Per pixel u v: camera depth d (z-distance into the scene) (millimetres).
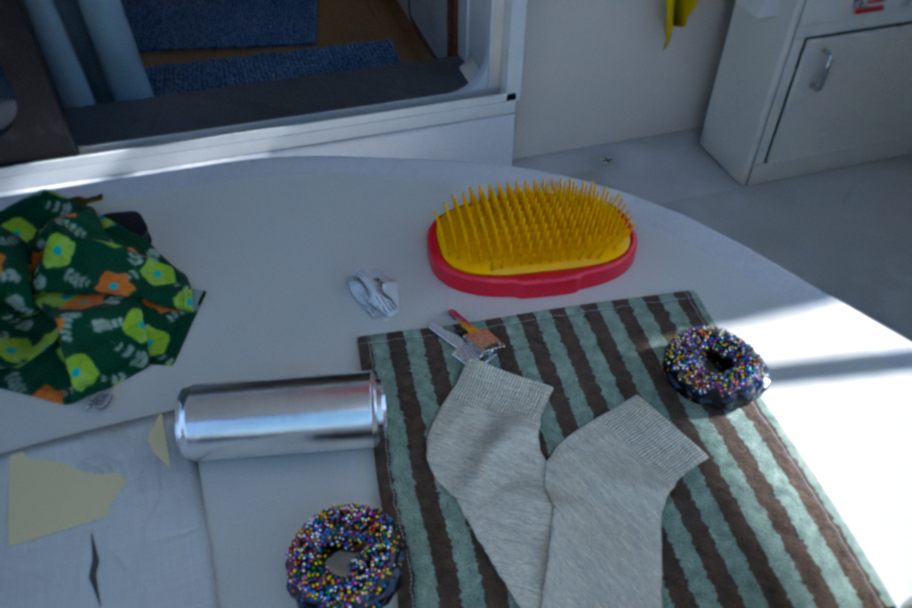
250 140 1853
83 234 725
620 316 708
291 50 2639
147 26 2721
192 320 703
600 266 731
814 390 653
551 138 2180
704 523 559
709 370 662
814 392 652
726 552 543
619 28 2014
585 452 597
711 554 542
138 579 528
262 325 701
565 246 734
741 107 2025
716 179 2126
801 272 1853
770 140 2016
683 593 521
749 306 725
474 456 591
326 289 736
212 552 544
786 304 727
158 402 638
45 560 538
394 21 2807
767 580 529
